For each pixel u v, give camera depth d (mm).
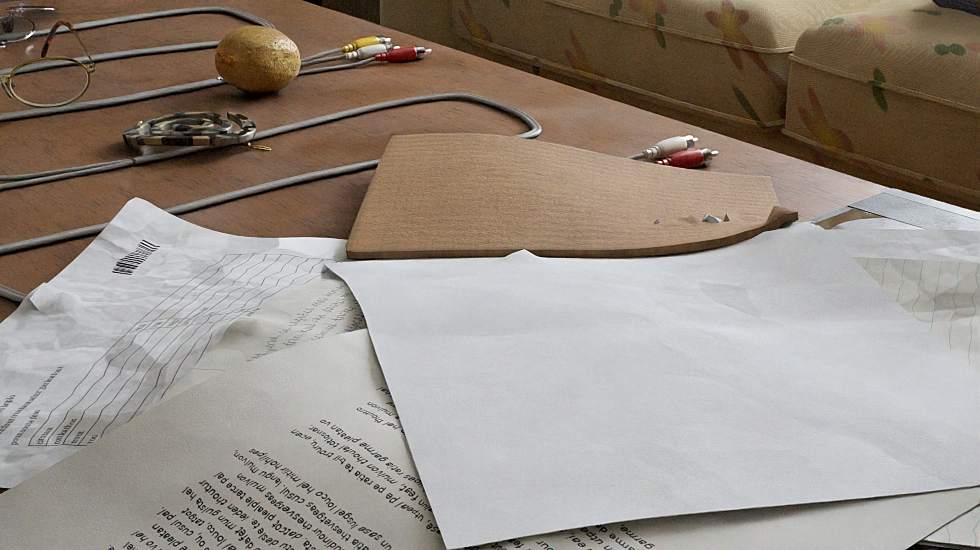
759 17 1475
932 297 600
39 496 471
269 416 501
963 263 618
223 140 834
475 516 442
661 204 741
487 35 1797
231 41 936
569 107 945
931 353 559
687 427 491
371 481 464
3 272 678
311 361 528
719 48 1505
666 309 589
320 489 464
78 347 591
